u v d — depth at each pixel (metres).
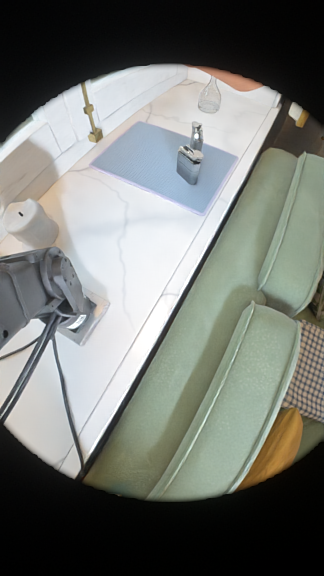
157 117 0.495
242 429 0.289
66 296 0.208
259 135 0.491
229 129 0.491
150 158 0.429
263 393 0.308
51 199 0.384
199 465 0.275
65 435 0.249
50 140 0.326
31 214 0.284
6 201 0.311
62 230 0.360
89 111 0.350
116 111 0.436
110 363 0.288
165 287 0.335
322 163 0.530
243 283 0.423
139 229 0.367
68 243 0.351
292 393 0.618
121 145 0.442
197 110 0.517
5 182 0.290
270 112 0.549
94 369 0.284
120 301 0.320
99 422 0.259
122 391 0.276
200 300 0.412
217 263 0.443
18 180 0.312
